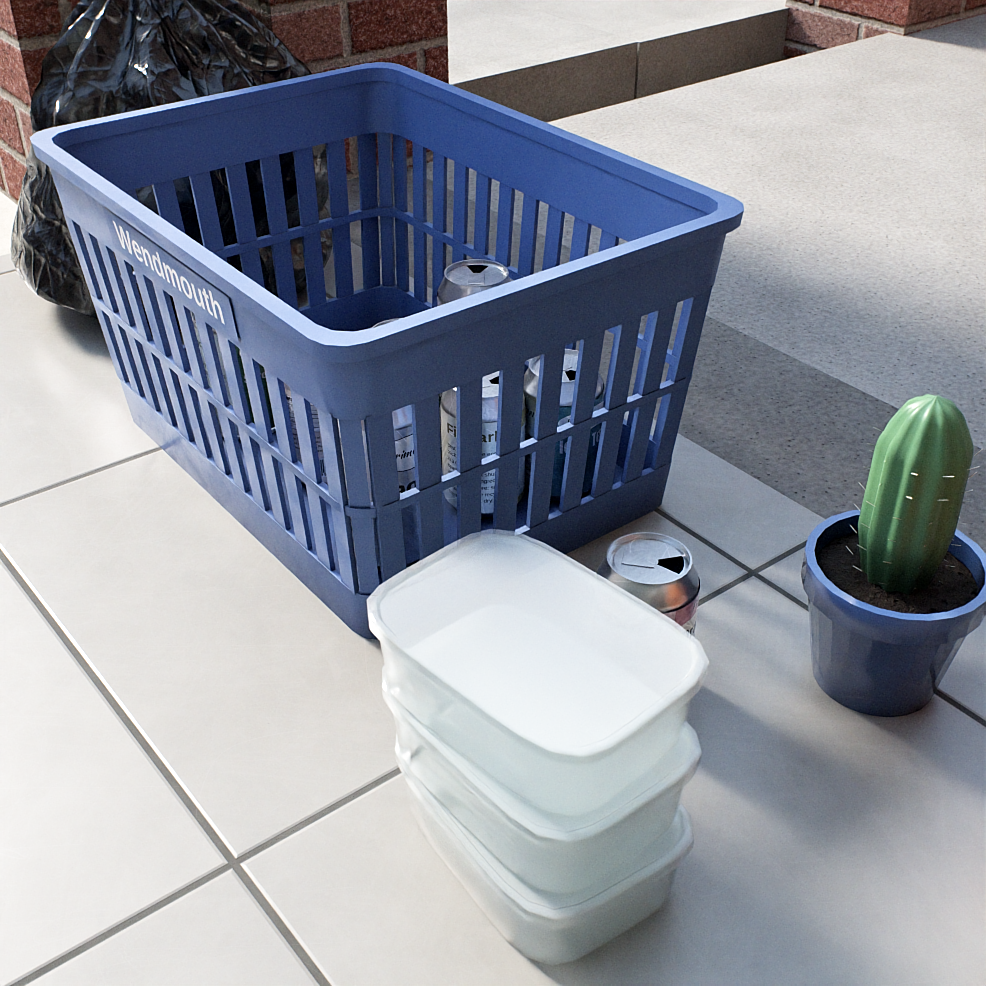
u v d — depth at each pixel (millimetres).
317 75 1165
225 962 687
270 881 731
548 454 908
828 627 818
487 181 1122
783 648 898
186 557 986
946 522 774
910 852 749
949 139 1822
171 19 1194
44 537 1008
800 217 1582
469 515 888
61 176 1006
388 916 711
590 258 827
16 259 1303
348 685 866
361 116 1203
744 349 1281
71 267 1249
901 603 801
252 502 973
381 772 800
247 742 822
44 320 1324
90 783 793
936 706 850
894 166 1732
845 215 1588
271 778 796
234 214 1160
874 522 786
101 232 985
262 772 800
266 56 1236
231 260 1249
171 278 895
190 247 840
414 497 838
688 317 929
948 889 727
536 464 906
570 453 925
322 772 800
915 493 759
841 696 846
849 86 2034
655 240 851
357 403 763
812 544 834
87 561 982
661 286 886
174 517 1030
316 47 1559
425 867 739
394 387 771
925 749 818
